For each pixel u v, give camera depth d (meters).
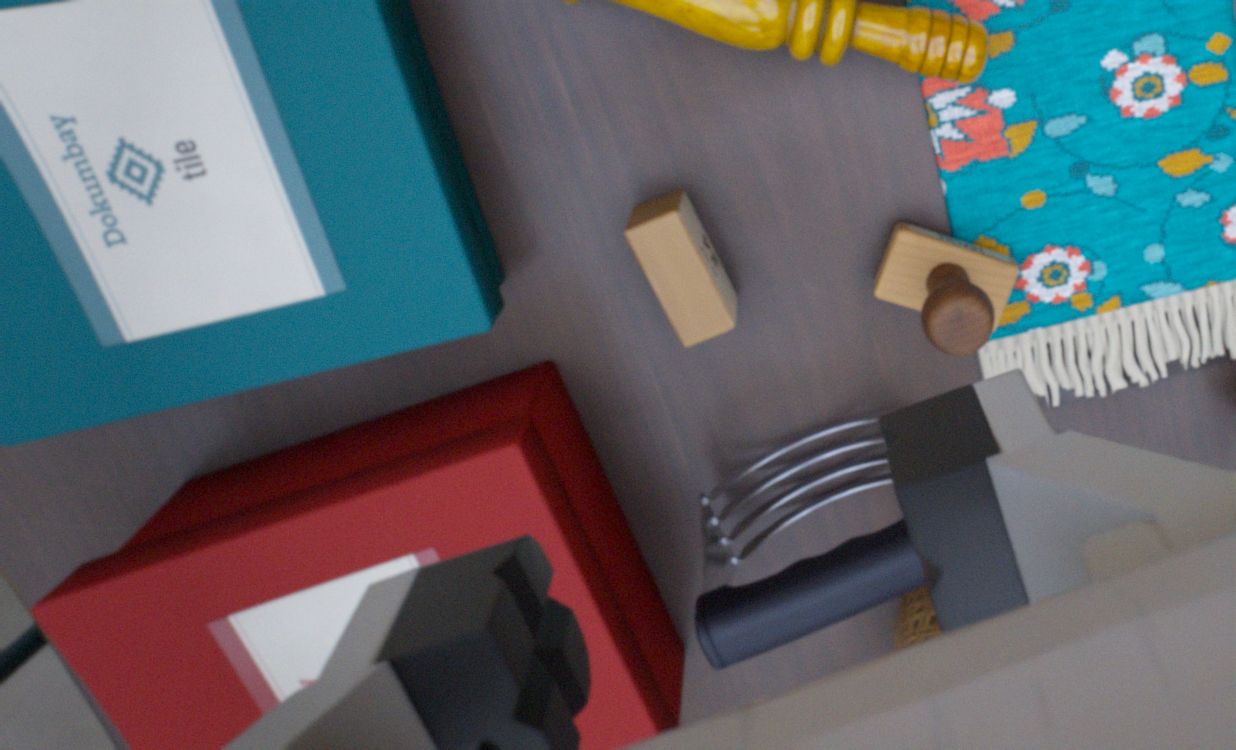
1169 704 0.053
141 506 0.499
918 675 0.060
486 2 0.467
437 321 0.447
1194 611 0.058
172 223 0.417
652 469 0.539
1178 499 0.080
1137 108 0.530
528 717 0.095
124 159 0.408
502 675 0.093
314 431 0.504
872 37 0.468
